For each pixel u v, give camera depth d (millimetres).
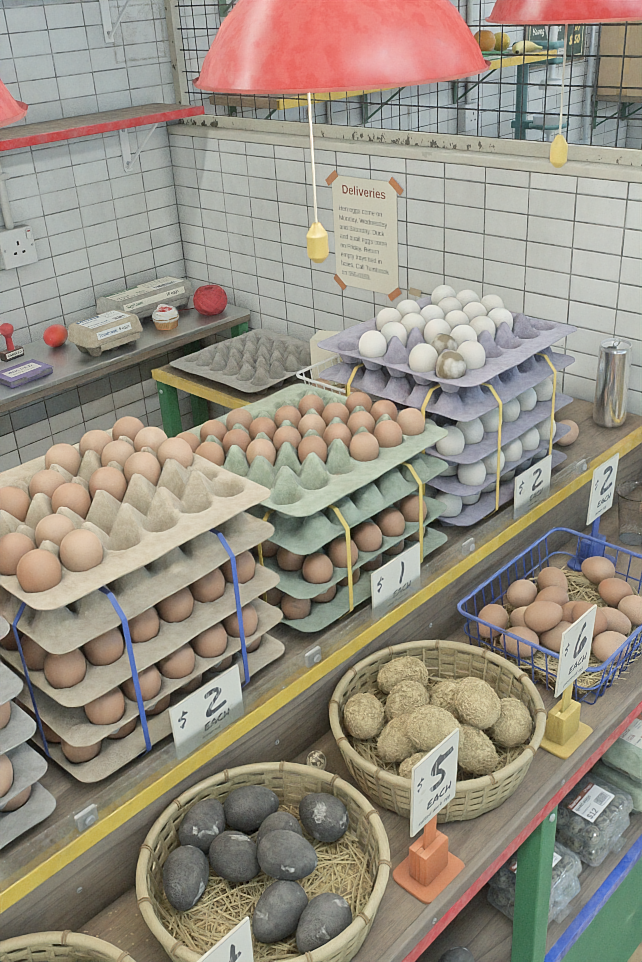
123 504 1025
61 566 958
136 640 1044
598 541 1477
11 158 2174
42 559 926
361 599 1273
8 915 936
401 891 1036
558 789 1143
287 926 935
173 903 973
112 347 2216
